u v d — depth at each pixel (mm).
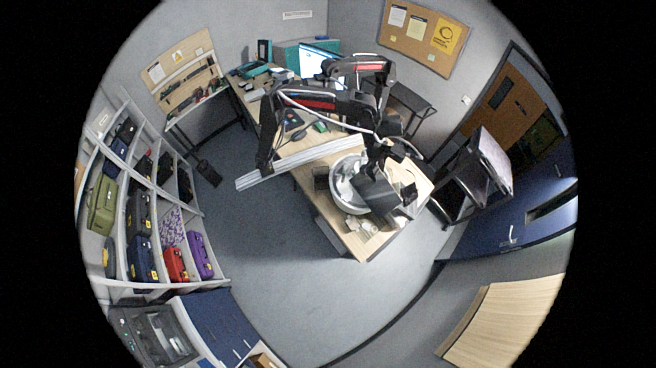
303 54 729
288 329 1099
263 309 1174
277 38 1383
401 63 1264
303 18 1235
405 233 1534
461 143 2112
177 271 715
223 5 486
